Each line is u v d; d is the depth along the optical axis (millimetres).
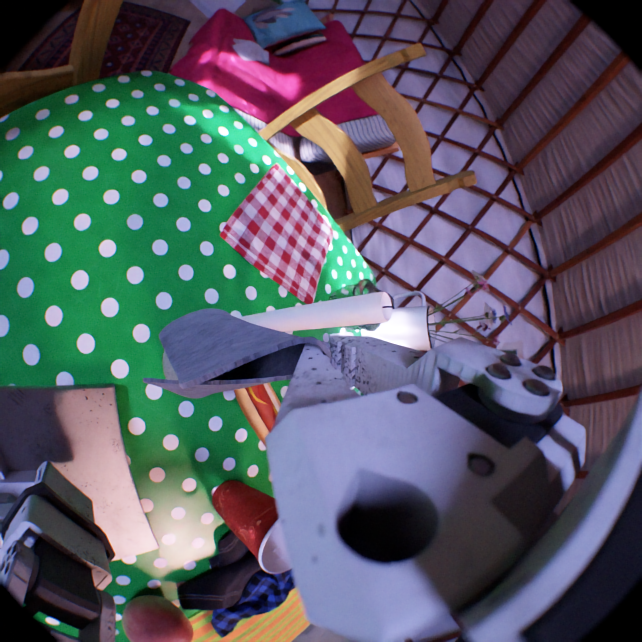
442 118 1274
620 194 333
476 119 1097
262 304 298
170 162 192
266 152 313
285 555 162
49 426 87
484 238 1356
